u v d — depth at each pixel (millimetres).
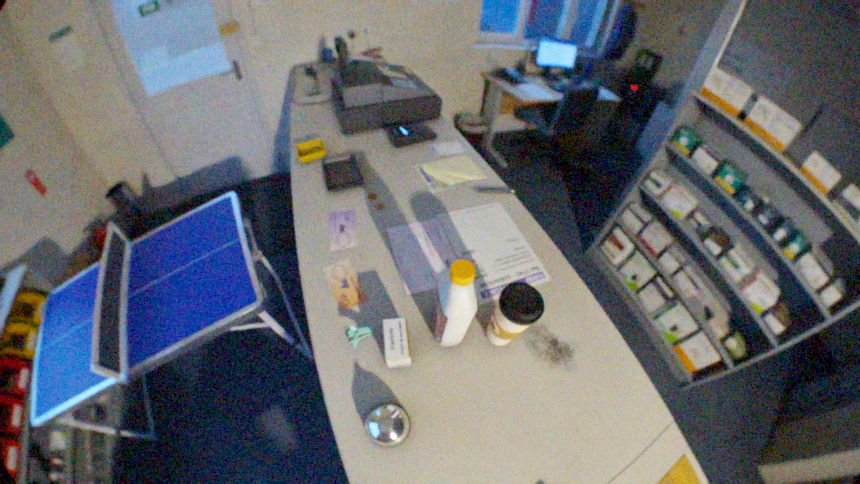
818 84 1060
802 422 762
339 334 554
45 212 856
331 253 687
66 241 1022
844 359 1049
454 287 417
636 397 478
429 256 701
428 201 830
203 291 783
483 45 2155
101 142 1294
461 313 426
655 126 2748
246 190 2176
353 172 894
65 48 731
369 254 693
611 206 2340
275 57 1621
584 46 2578
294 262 1749
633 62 2867
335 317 578
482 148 2759
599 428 442
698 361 1173
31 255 717
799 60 1150
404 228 754
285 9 1404
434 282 653
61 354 498
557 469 396
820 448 494
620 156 2985
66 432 512
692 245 1338
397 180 884
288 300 1570
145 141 1518
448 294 425
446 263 689
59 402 396
